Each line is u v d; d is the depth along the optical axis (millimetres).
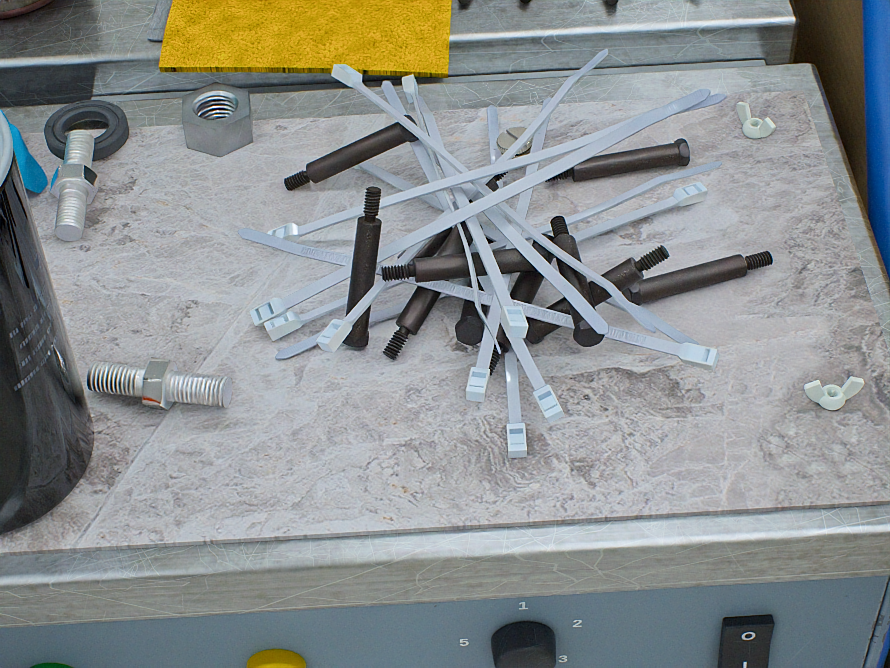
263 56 769
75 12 803
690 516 577
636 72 757
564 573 578
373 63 767
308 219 689
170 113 745
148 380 603
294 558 570
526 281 628
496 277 590
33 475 563
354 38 774
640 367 624
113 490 590
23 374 534
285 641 637
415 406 614
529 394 616
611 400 613
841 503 576
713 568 581
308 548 572
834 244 668
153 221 691
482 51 785
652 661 662
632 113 731
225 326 646
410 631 637
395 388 620
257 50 771
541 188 698
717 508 576
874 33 756
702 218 682
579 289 608
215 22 784
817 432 599
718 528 573
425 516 578
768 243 670
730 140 716
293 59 768
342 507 582
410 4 790
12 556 574
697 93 604
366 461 596
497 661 631
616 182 699
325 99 749
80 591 571
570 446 598
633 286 639
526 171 681
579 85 750
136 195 703
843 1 890
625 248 670
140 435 608
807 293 649
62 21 798
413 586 580
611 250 670
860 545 575
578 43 785
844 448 594
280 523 577
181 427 610
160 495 588
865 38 762
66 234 679
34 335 533
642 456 594
